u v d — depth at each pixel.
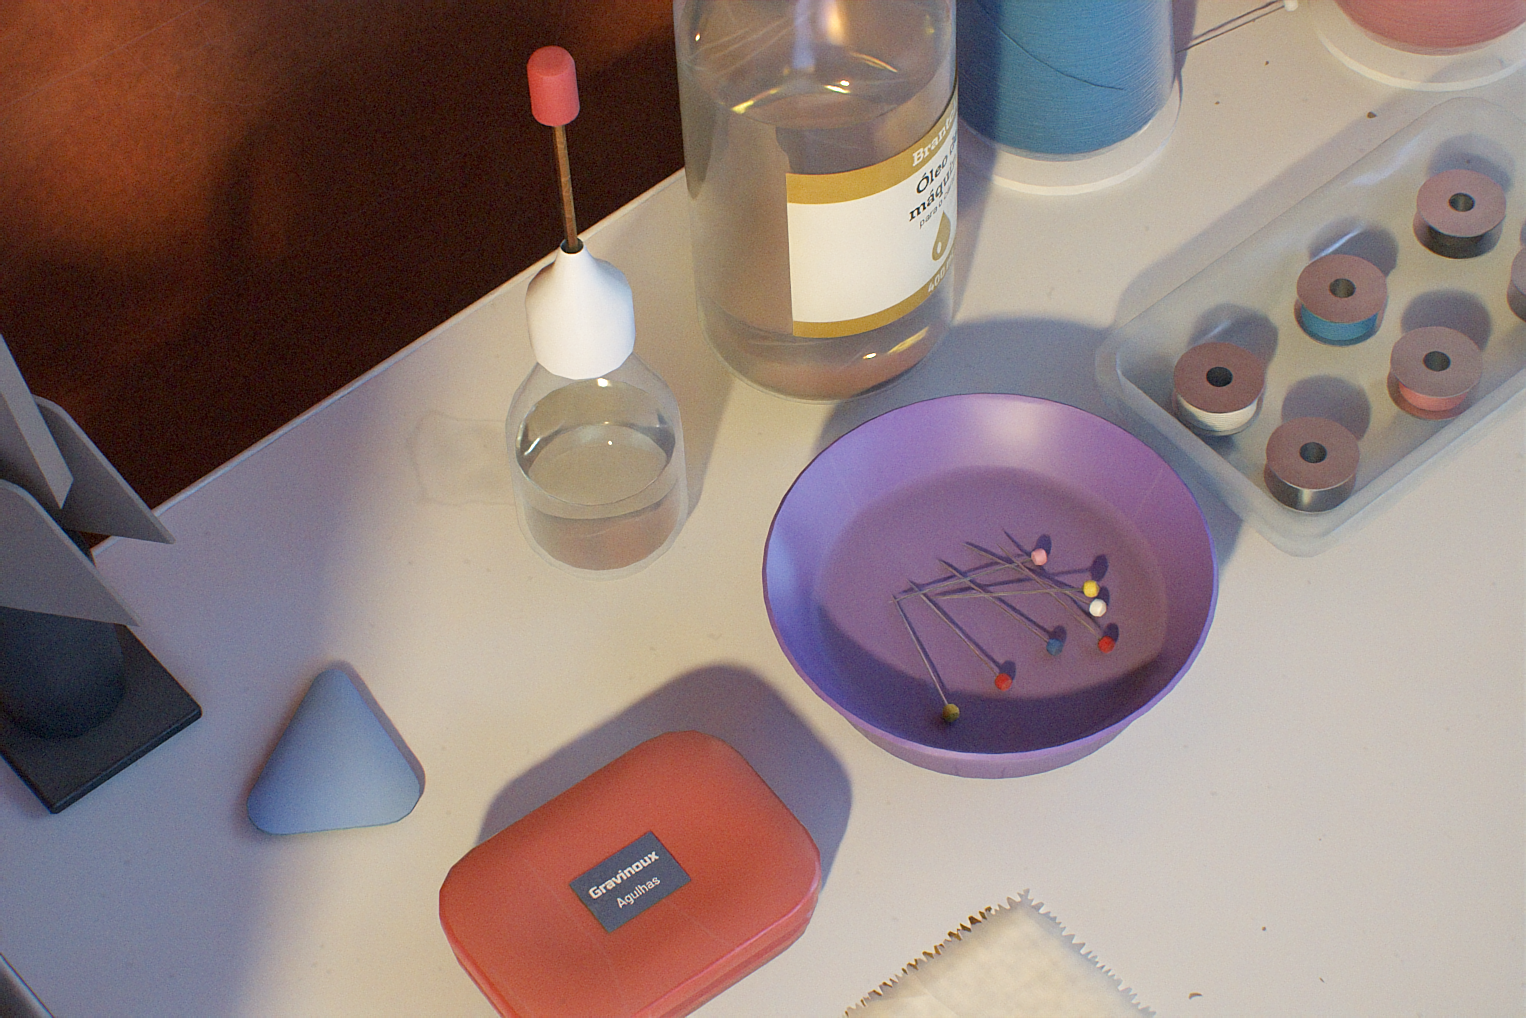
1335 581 0.828
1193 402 0.845
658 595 0.834
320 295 1.084
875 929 0.778
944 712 0.794
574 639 0.828
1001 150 0.904
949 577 0.820
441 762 0.809
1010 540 0.825
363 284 1.095
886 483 0.834
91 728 0.813
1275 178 0.904
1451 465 0.847
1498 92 0.918
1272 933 0.773
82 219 0.996
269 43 1.003
